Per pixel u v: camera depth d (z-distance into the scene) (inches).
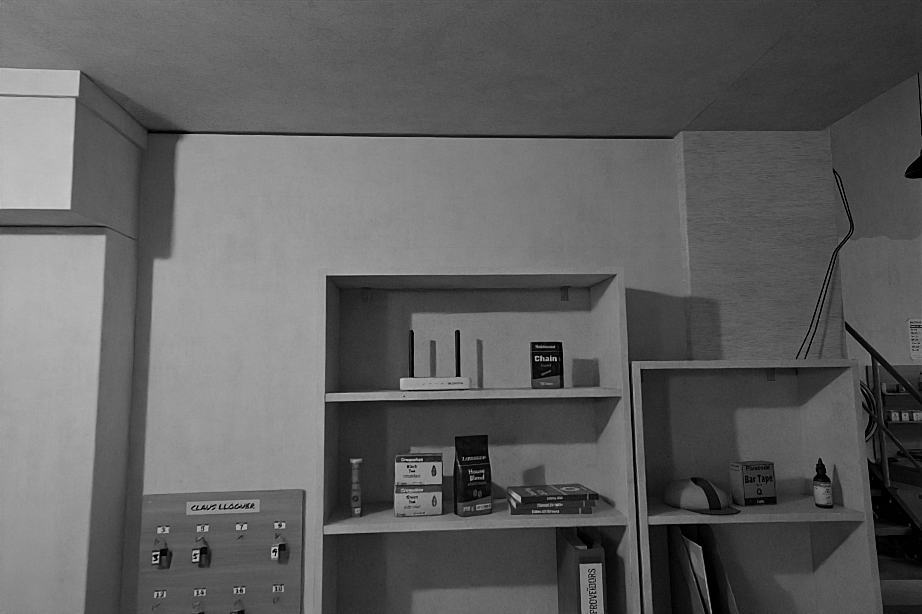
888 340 264.52
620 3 50.87
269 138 76.44
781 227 77.62
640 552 62.92
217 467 71.81
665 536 72.25
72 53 57.88
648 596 62.10
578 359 75.05
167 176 75.15
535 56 59.03
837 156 272.29
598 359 72.71
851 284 266.27
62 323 65.30
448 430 73.15
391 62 59.75
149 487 71.13
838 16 53.65
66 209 60.10
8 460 63.53
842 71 63.53
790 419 74.69
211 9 51.01
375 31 54.37
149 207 74.61
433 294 74.82
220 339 73.42
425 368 73.79
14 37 55.26
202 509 70.64
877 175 272.43
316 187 76.13
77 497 63.53
